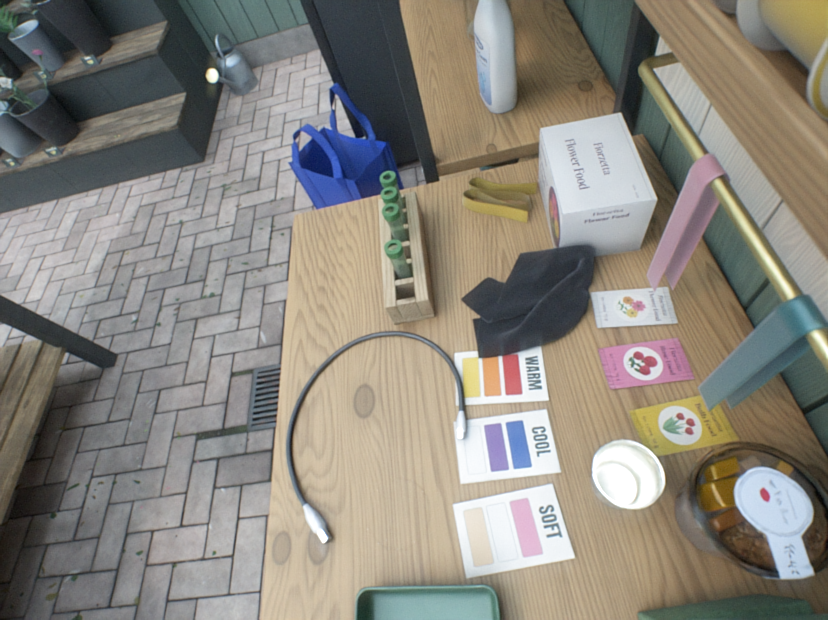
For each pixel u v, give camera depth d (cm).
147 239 225.4
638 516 43.4
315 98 258.4
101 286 214.8
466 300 60.2
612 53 75.9
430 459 50.5
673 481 44.2
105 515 153.4
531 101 78.4
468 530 45.7
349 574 46.3
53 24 218.3
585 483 45.9
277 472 53.7
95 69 228.3
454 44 93.1
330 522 49.4
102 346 182.6
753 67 23.9
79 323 204.9
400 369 57.2
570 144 57.6
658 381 49.2
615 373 50.6
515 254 62.4
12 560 152.0
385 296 57.5
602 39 79.4
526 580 42.7
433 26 98.6
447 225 67.9
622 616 39.8
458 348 56.9
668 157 63.5
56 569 147.0
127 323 198.1
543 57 84.1
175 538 143.6
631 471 45.2
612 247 57.8
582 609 40.7
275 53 286.8
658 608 39.3
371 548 47.1
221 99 281.6
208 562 137.4
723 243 54.2
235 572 134.2
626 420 48.1
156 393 174.8
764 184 41.9
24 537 155.5
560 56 83.2
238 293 192.7
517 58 85.8
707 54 27.4
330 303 65.1
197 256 210.8
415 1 106.3
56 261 232.8
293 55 288.9
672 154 62.2
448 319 59.4
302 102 260.1
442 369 55.9
